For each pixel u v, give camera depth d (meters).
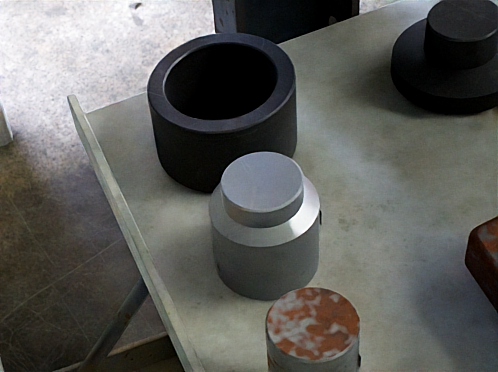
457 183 0.597
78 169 1.258
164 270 0.604
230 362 0.556
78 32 1.419
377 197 0.604
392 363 0.535
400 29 0.686
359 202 0.604
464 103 0.618
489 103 0.619
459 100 0.617
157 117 0.611
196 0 1.407
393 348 0.540
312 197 0.547
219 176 0.617
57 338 1.109
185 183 0.637
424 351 0.535
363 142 0.632
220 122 0.592
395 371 0.532
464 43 0.606
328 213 0.604
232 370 0.553
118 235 1.179
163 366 1.051
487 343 0.530
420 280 0.562
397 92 0.651
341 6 0.717
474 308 0.545
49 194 1.242
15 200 1.248
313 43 0.695
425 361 0.532
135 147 0.671
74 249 1.181
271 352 0.485
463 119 0.626
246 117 0.590
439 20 0.619
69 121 1.314
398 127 0.633
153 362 1.052
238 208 0.532
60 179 1.254
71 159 1.271
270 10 0.737
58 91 1.353
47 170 1.268
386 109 0.645
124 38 1.391
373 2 1.329
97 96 1.331
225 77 0.655
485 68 0.619
